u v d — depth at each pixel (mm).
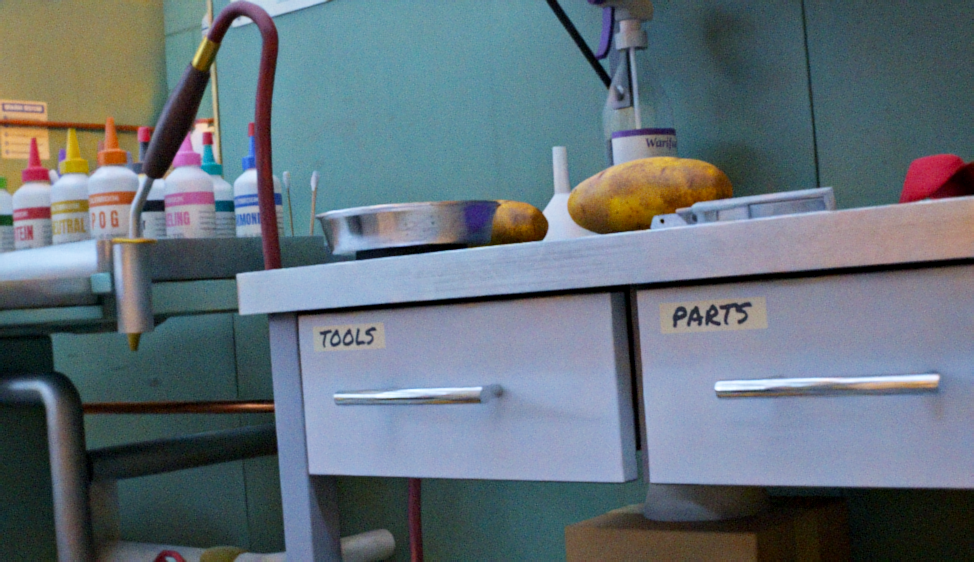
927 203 764
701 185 934
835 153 1445
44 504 1810
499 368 981
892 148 1405
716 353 873
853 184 1434
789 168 1479
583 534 1321
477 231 1112
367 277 1030
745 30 1505
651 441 905
